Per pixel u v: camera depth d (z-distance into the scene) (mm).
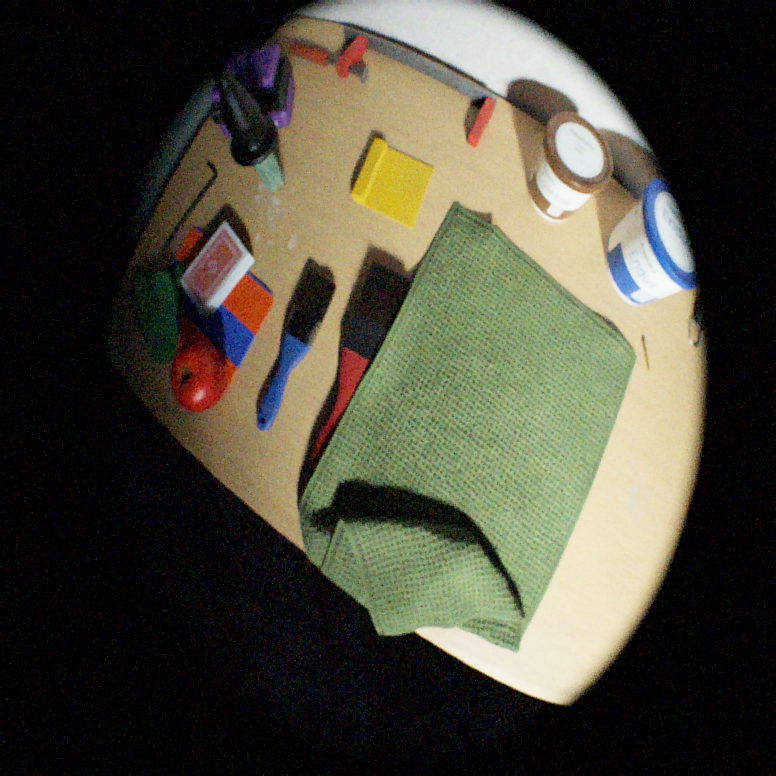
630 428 324
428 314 334
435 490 312
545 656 295
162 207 353
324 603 1096
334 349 332
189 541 1113
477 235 340
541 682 291
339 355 331
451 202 352
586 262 346
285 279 340
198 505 1131
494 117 368
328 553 293
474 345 331
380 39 363
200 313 316
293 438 320
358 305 322
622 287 329
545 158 296
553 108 352
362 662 1070
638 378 330
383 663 1071
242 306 334
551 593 303
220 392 293
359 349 315
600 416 323
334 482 306
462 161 359
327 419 311
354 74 366
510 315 334
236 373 328
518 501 311
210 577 1098
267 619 1084
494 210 352
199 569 1101
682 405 327
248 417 323
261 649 1069
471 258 340
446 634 298
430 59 394
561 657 294
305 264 342
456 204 349
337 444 304
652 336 336
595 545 309
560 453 317
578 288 342
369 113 367
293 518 311
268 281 340
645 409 326
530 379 327
